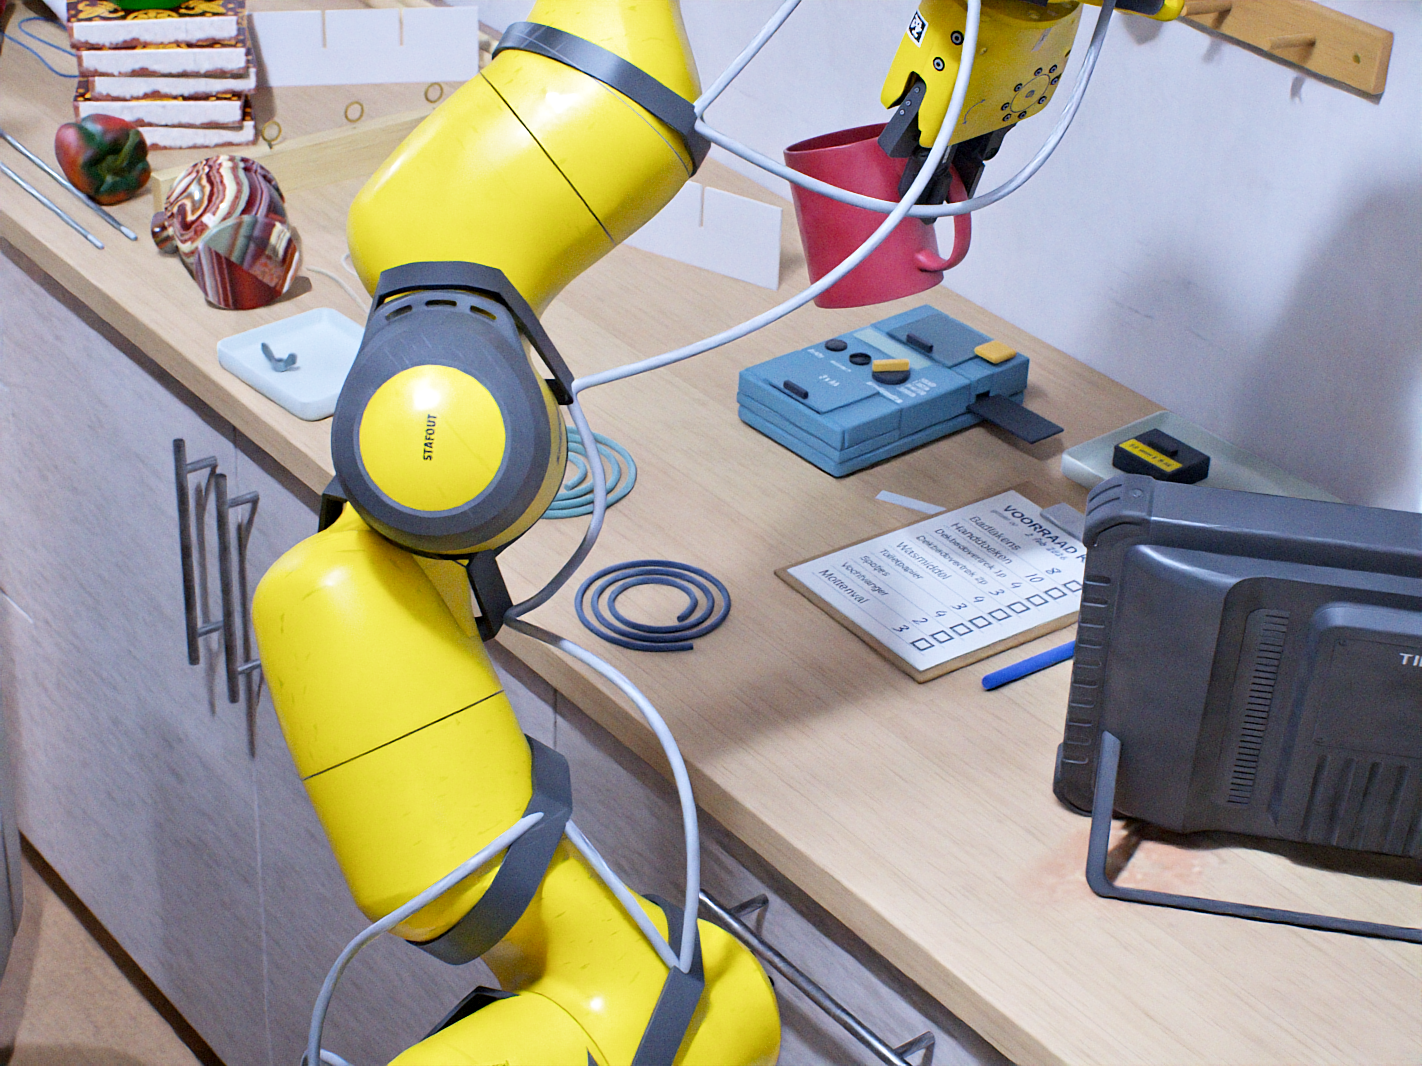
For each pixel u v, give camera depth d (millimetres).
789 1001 1752
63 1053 2778
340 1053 2382
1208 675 1528
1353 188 1943
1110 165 2134
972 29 1340
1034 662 1821
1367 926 1594
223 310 2243
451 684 1322
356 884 1331
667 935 1363
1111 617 1542
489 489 1262
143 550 2414
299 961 2397
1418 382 1947
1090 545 1499
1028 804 1699
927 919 1598
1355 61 1889
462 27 2666
